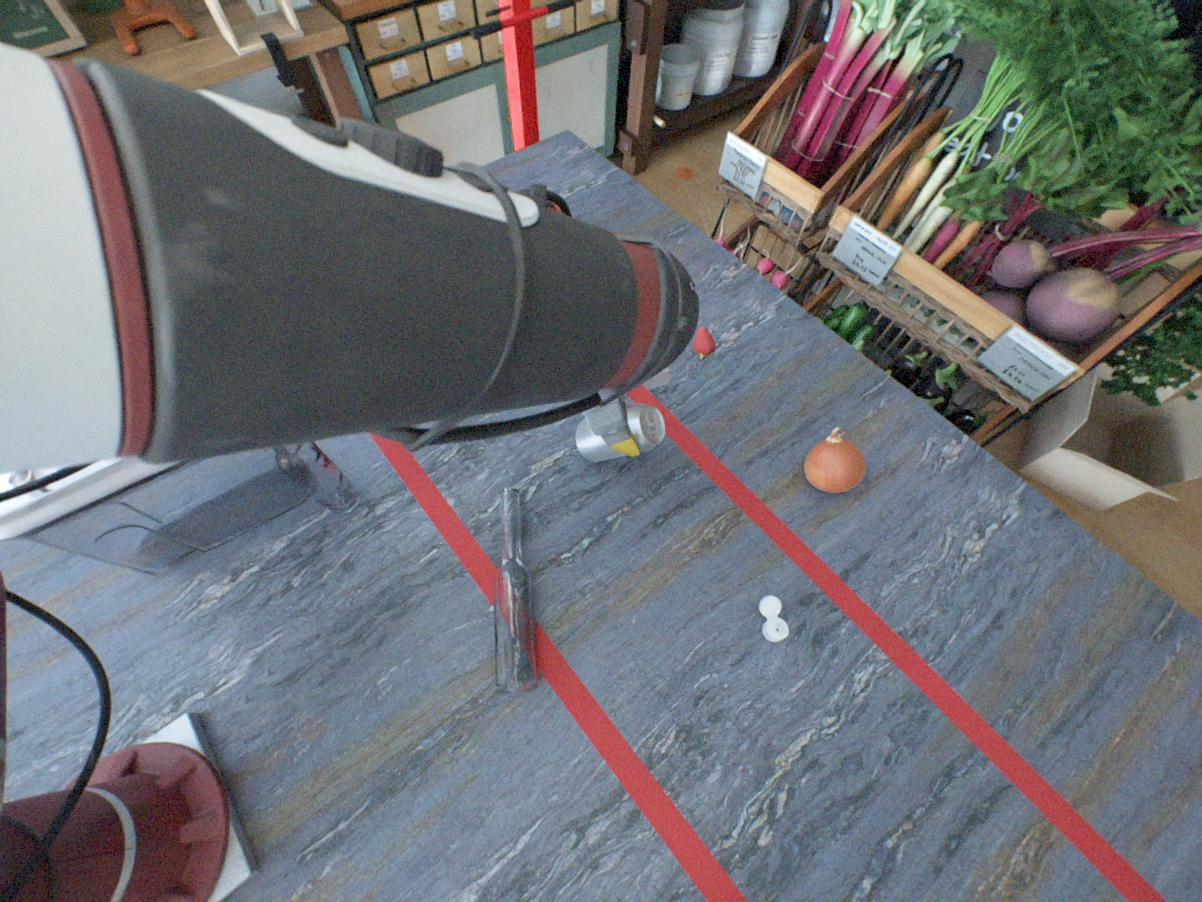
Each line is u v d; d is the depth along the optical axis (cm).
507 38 135.9
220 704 59.1
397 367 14.1
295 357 11.7
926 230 92.3
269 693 59.8
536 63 186.6
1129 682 62.1
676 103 237.2
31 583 65.1
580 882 52.0
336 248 11.8
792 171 108.5
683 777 56.7
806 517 71.8
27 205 8.0
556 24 180.6
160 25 132.9
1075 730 59.5
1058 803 55.9
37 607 41.2
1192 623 65.7
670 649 63.1
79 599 64.3
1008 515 72.6
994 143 87.8
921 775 57.1
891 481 74.8
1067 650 63.8
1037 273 81.1
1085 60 69.9
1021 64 71.2
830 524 71.4
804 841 54.0
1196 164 67.2
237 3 139.4
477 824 54.2
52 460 10.4
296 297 11.2
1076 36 67.1
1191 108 65.0
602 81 210.2
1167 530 166.3
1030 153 82.6
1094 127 72.4
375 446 75.8
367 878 51.8
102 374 9.4
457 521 70.5
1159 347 79.2
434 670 61.4
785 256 224.9
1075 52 63.0
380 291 12.8
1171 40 100.4
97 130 8.9
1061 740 58.9
